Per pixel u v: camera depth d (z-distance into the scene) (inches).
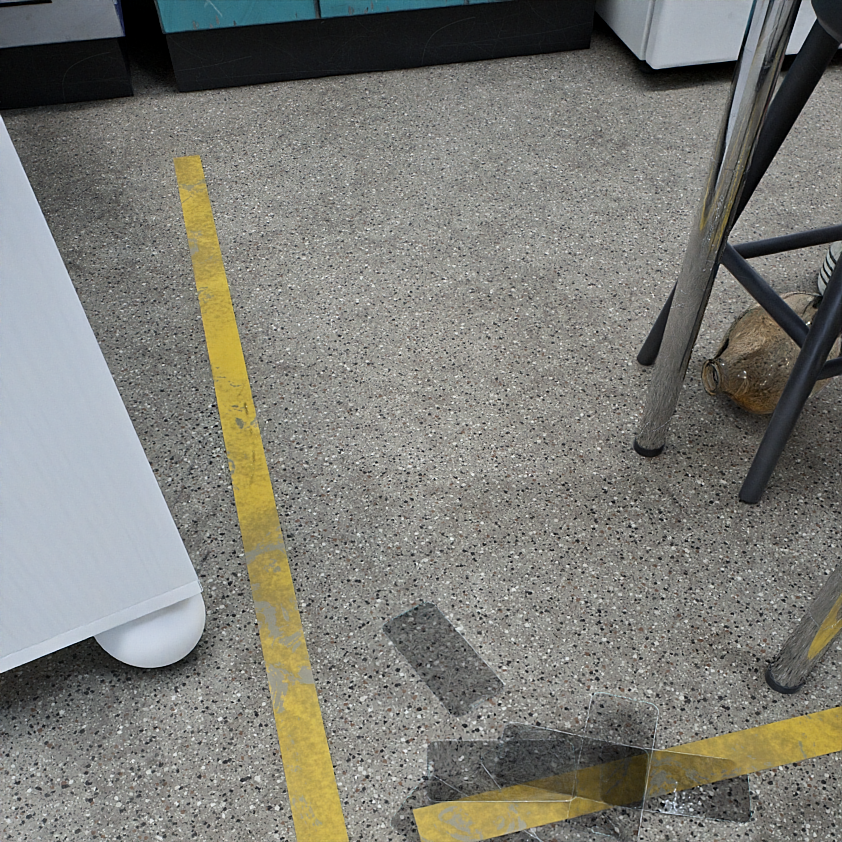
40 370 20.30
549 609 35.39
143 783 30.79
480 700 32.88
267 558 36.77
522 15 62.90
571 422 41.90
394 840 29.66
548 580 36.27
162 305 47.00
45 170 55.06
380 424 41.69
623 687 33.28
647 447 40.07
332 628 34.75
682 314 33.77
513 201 53.44
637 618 35.17
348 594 35.74
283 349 44.92
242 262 49.40
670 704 32.86
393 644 34.30
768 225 52.14
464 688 33.16
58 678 33.28
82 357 20.59
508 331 45.96
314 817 30.08
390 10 59.23
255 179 54.66
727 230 30.75
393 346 45.14
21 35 54.44
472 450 40.72
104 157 56.07
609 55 65.53
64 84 59.23
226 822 29.98
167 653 31.24
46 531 24.10
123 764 31.21
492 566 36.67
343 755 31.50
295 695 32.90
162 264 49.22
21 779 30.84
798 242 39.70
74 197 53.24
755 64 26.00
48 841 29.52
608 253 50.26
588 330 46.07
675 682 33.43
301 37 60.42
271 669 33.56
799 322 34.05
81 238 50.66
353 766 31.25
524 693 33.08
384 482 39.46
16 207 17.34
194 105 60.30
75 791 30.59
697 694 33.13
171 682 33.22
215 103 60.50
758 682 33.46
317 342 45.27
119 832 29.73
